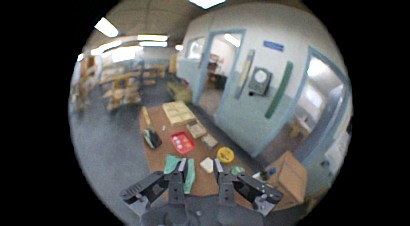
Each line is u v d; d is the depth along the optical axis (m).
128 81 0.957
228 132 1.700
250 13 0.651
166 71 5.944
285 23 0.359
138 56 3.925
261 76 0.887
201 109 2.362
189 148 0.426
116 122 0.999
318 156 0.329
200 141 0.491
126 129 1.028
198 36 1.767
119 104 1.262
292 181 0.353
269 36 0.681
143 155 0.842
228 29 1.102
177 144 0.424
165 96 2.499
